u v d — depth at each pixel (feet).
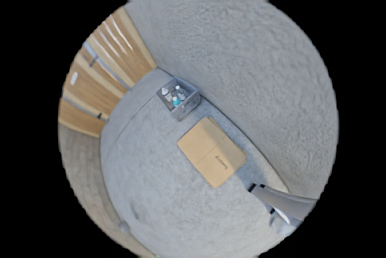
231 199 1.205
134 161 1.956
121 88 3.083
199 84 1.893
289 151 0.627
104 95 2.290
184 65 1.656
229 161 1.498
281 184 0.943
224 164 1.495
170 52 1.539
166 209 1.280
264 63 0.408
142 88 3.441
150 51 2.628
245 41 0.369
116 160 2.118
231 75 0.895
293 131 0.481
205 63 1.089
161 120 2.289
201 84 1.810
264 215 0.693
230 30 0.354
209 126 1.862
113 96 2.904
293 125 0.458
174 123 2.158
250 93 0.846
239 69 0.713
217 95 1.614
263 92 0.655
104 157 2.391
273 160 1.119
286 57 0.183
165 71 3.563
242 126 1.593
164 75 3.372
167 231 0.881
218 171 1.465
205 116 2.063
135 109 2.862
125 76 2.801
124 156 2.102
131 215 1.069
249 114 1.145
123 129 2.624
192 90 1.999
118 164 2.027
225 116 1.965
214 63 0.947
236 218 0.924
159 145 2.002
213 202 1.255
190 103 1.934
